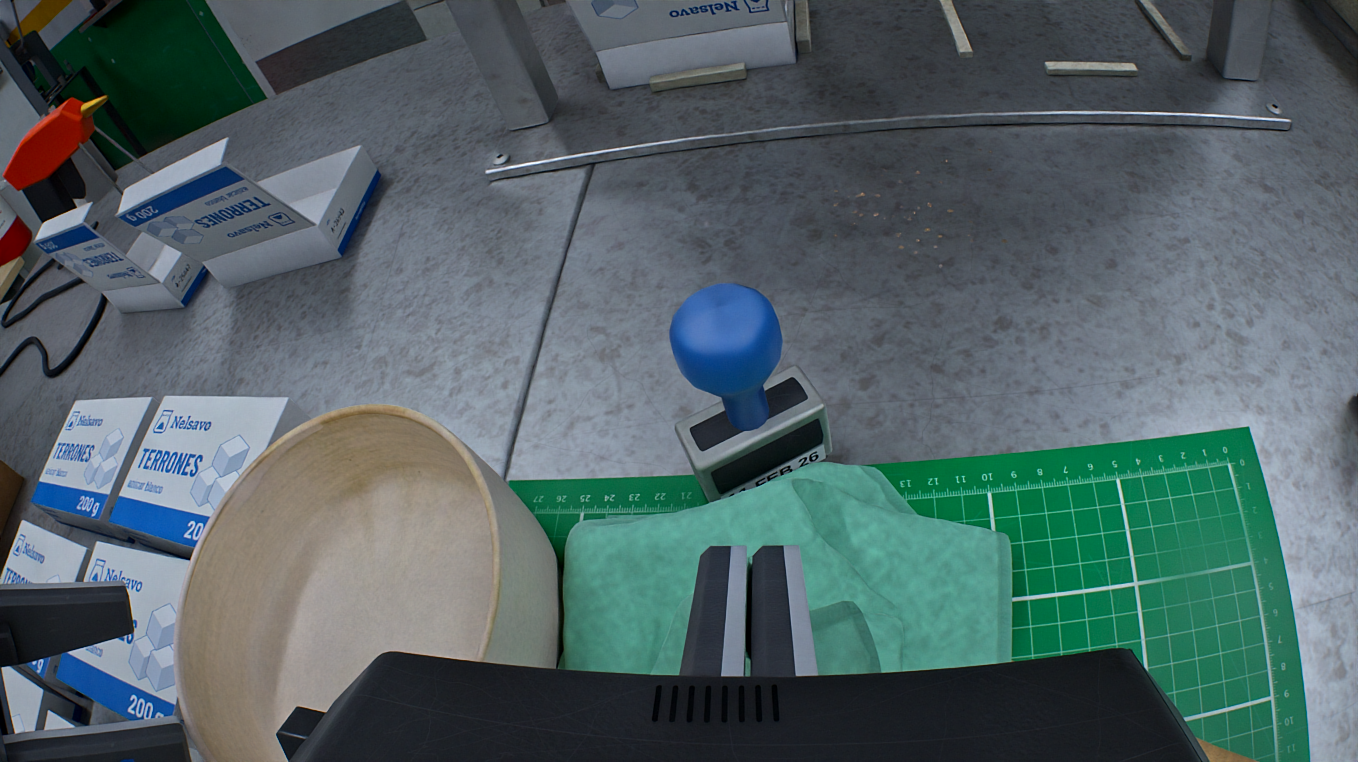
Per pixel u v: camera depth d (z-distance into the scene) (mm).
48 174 574
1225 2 287
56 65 2650
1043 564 214
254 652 265
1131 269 274
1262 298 244
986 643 198
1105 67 339
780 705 70
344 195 441
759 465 240
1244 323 241
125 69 2930
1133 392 242
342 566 283
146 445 339
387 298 395
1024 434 248
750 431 237
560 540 271
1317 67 315
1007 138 341
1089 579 206
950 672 72
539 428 310
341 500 301
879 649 198
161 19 2682
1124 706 60
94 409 383
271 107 668
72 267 448
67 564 304
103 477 337
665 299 335
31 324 602
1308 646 163
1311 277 240
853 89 383
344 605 270
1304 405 211
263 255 435
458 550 271
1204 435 219
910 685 71
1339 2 322
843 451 266
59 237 400
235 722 228
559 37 521
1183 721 66
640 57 424
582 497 280
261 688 255
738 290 208
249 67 2790
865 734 64
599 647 220
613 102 437
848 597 213
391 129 526
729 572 126
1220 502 202
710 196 370
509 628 203
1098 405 244
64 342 532
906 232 321
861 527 230
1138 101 323
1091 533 215
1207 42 341
